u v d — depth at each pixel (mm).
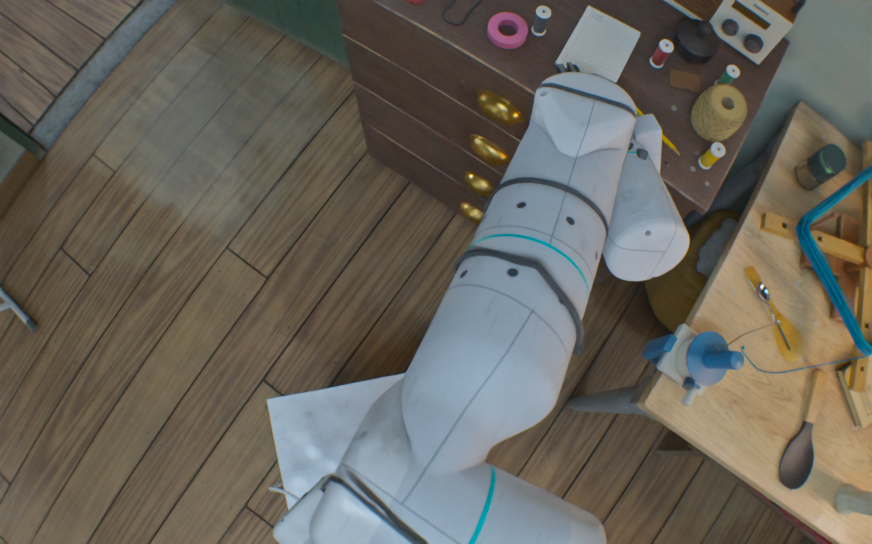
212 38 2008
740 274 1027
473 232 1868
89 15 2039
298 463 1089
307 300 1817
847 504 905
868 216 956
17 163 1792
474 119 1203
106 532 1651
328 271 1836
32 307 1796
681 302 1572
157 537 1656
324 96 1959
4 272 1818
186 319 1799
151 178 1893
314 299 1818
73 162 1904
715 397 981
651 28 995
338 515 332
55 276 1819
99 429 1723
